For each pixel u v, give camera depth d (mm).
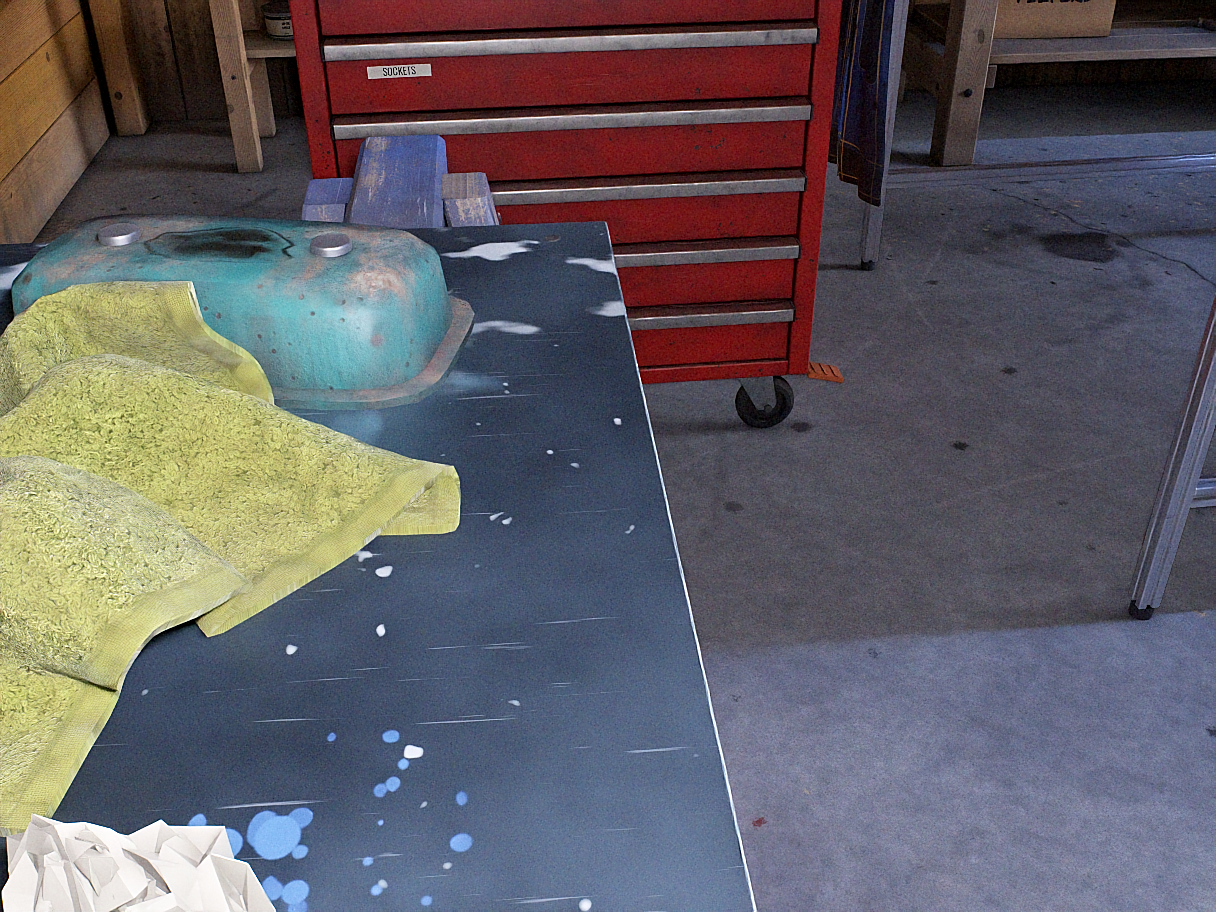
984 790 1395
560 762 342
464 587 409
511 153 1708
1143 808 1371
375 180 813
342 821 325
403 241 544
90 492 365
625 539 431
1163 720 1487
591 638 387
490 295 604
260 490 431
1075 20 3215
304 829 323
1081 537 1806
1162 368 2248
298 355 510
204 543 419
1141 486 1919
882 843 1333
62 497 353
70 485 360
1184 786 1397
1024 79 3806
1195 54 3152
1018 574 1733
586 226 680
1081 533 1815
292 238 544
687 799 331
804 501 1890
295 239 543
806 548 1788
